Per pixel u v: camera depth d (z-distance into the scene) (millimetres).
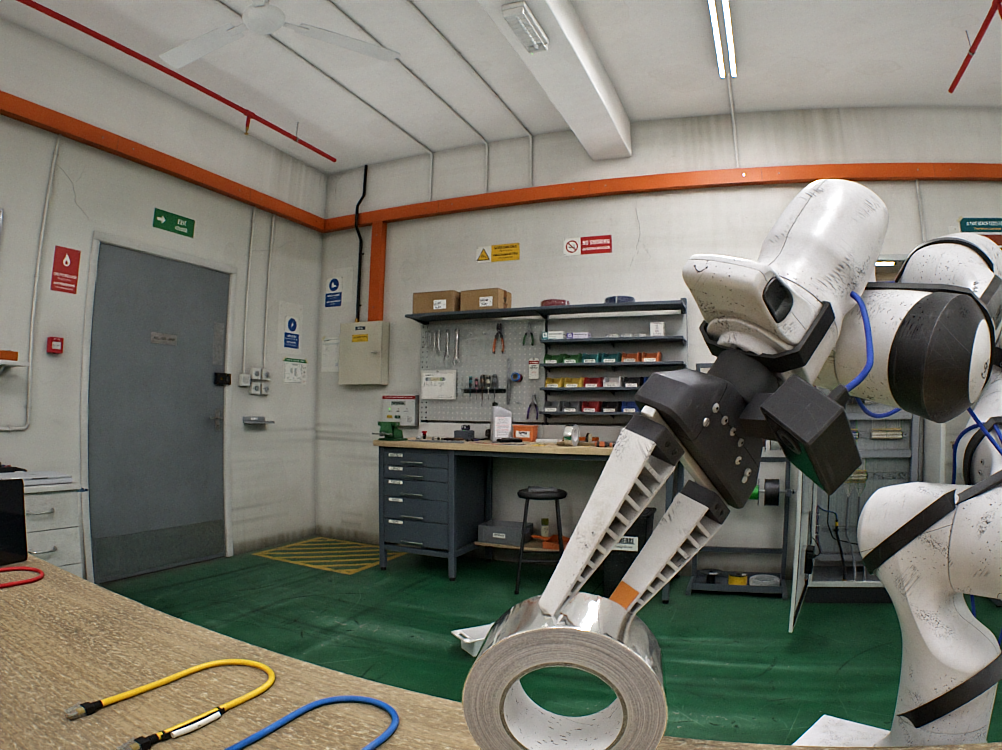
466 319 4629
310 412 5056
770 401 356
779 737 1746
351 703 584
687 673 2355
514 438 4045
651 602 3372
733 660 2454
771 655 2467
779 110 3827
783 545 3601
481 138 4516
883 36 2758
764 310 364
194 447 3867
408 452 4005
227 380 4138
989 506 462
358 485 4921
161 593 3085
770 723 1852
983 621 2462
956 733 446
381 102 3929
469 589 3659
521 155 4535
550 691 2234
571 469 4266
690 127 4062
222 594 3215
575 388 4030
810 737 716
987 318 389
